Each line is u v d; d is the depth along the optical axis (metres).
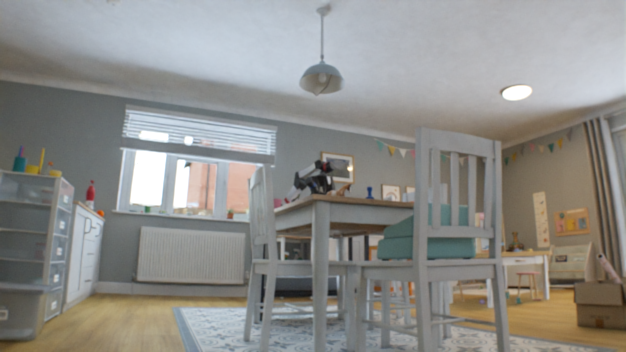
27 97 3.843
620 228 4.011
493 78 3.913
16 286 1.596
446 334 2.009
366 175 5.420
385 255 1.478
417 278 1.211
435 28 3.095
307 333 2.211
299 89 4.336
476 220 3.504
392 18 2.990
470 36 3.177
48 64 3.647
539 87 4.052
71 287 2.457
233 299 3.996
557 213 5.012
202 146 4.470
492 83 4.028
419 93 4.363
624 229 4.044
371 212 1.811
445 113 4.930
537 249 5.261
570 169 4.912
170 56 3.597
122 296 3.569
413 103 4.649
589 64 3.474
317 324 1.565
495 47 3.320
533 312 2.749
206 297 4.057
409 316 2.353
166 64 3.751
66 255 2.364
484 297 4.110
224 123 4.749
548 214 5.167
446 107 4.735
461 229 1.297
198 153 4.427
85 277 2.939
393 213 1.861
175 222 4.238
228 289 4.287
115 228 3.954
